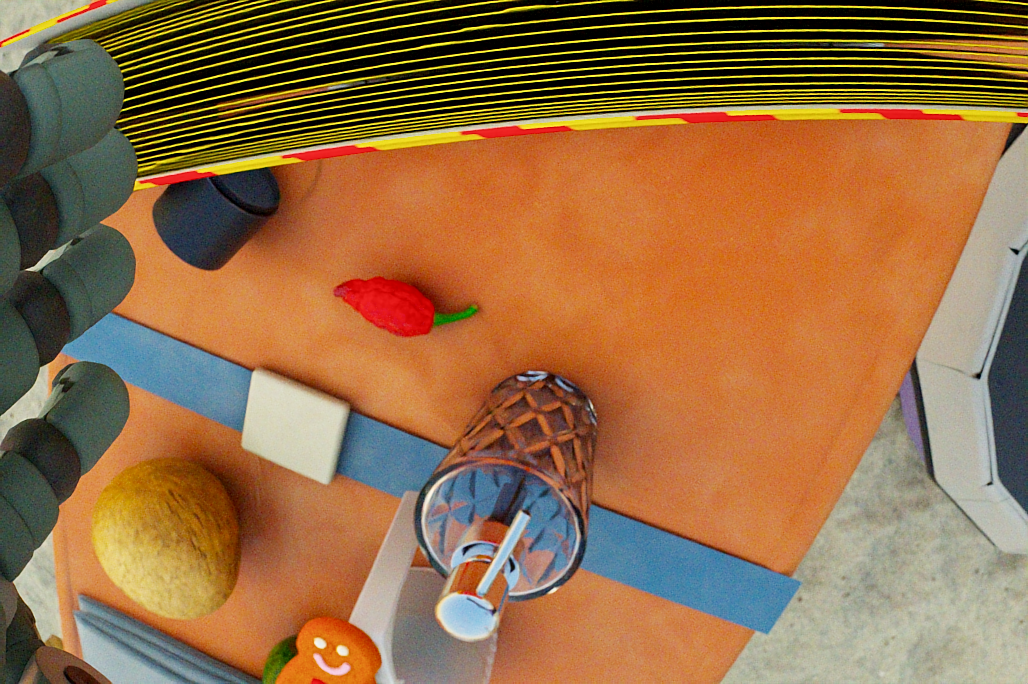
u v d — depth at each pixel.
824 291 0.417
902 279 0.402
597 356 0.463
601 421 0.477
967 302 0.688
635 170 0.420
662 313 0.445
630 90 0.169
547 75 0.185
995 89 0.156
